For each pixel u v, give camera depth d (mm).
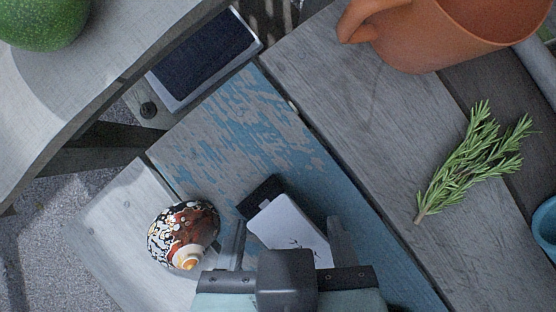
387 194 286
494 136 273
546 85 267
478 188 287
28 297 1036
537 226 271
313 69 283
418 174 286
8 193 207
